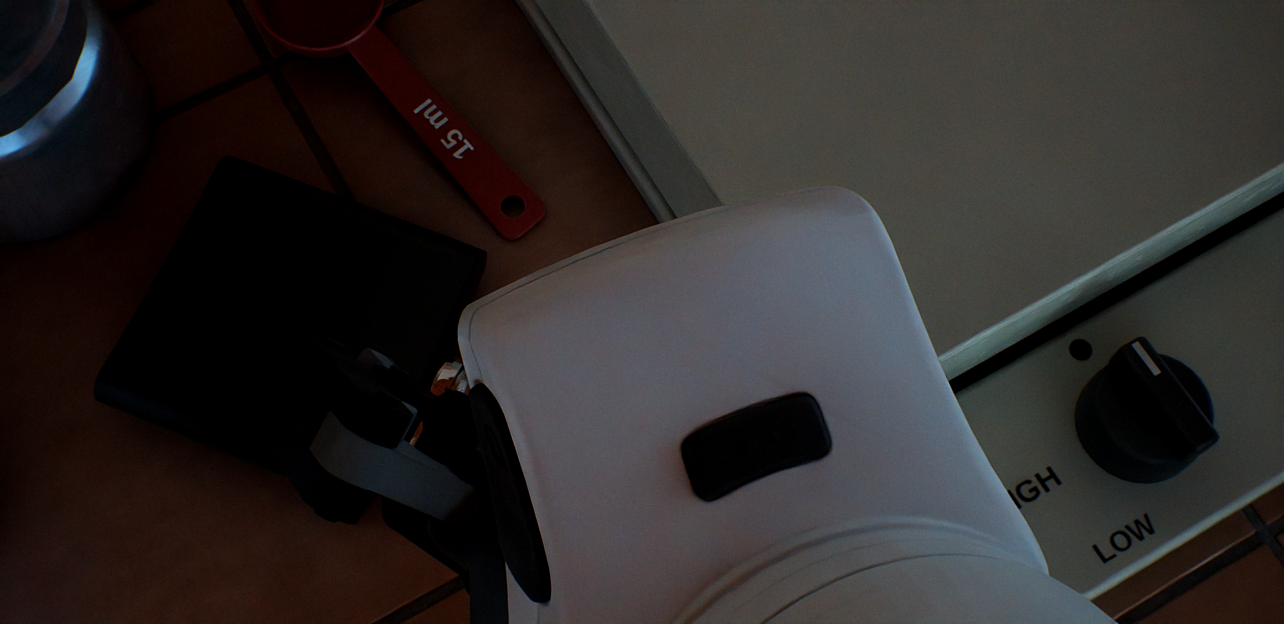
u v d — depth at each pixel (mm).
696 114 452
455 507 299
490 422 210
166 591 463
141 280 503
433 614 460
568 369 203
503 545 222
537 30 532
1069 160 447
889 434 214
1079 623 192
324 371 314
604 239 509
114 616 460
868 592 191
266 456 458
